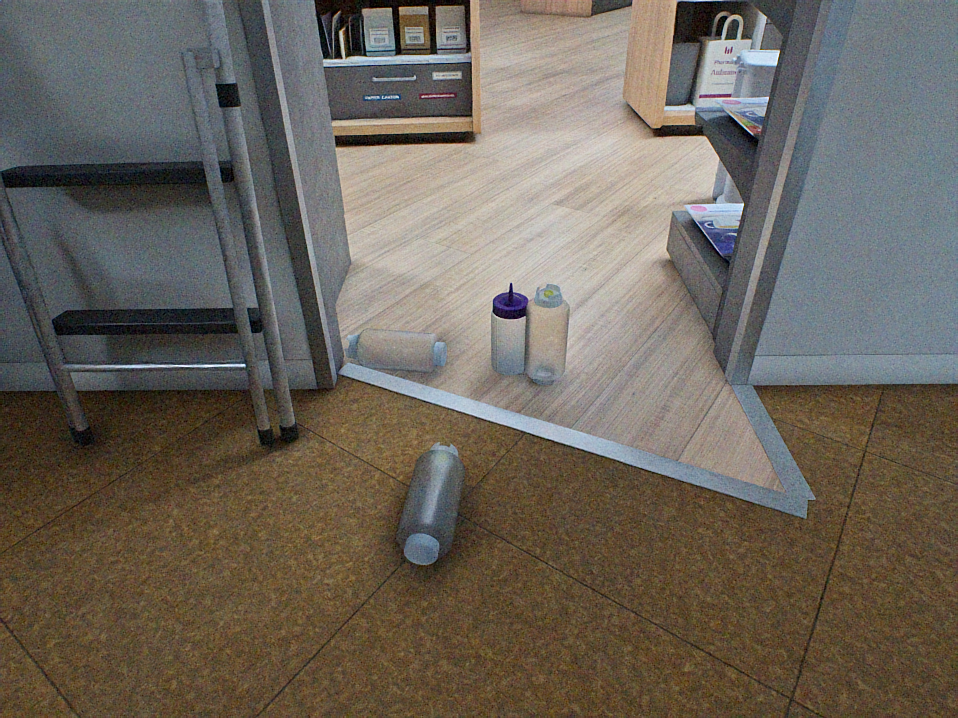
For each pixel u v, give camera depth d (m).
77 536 0.937
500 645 0.784
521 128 2.657
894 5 0.824
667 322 1.389
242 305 0.951
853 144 0.932
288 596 0.847
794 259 1.045
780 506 0.952
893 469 1.012
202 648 0.788
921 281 1.065
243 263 1.065
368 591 0.852
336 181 1.500
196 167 0.887
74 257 1.062
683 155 2.326
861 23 0.838
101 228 1.030
